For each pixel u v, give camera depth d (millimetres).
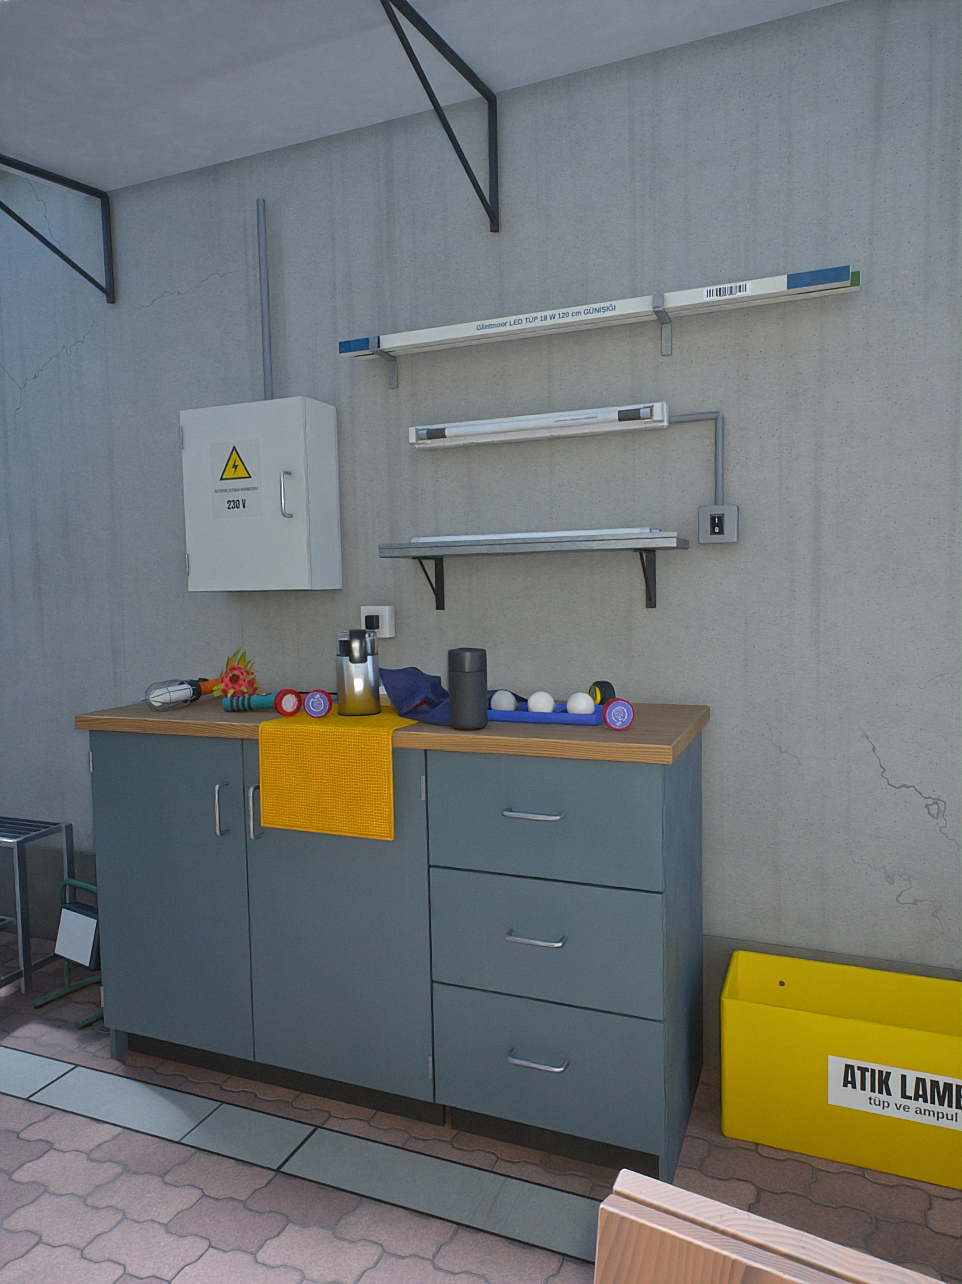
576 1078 1681
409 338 2157
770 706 1983
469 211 2172
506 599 2212
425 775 1762
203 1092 2024
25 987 2543
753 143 1909
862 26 1814
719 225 1949
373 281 2289
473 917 1741
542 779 1662
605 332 2064
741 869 2036
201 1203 1662
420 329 2248
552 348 2117
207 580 2367
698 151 1954
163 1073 2107
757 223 1918
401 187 2238
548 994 1691
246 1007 1981
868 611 1890
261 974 1958
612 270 2047
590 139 2044
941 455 1815
